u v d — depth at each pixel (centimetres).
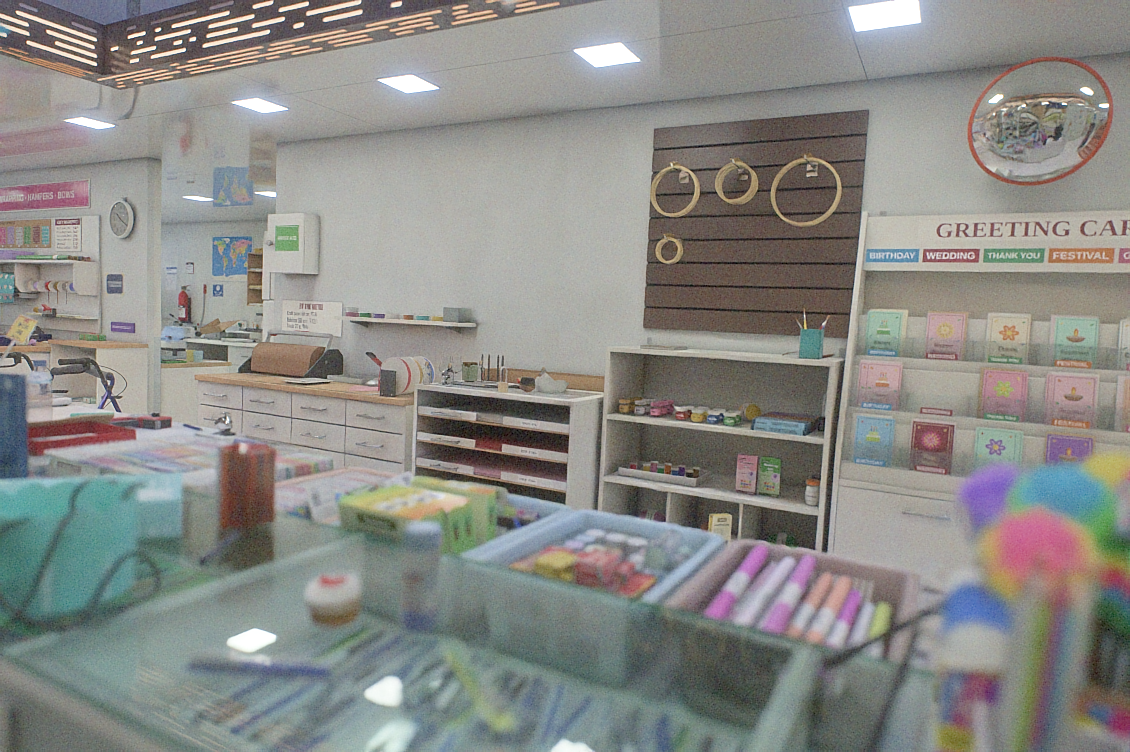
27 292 578.9
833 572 127.2
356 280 412.6
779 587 118.4
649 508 331.6
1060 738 46.4
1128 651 70.3
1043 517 57.5
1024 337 247.2
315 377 400.2
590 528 149.7
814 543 297.3
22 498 95.9
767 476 276.9
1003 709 54.1
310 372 396.8
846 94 284.9
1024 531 57.6
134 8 320.2
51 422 198.1
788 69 274.3
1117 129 244.9
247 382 378.7
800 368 296.9
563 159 345.9
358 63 290.6
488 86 311.7
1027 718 46.7
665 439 326.4
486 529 138.8
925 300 273.8
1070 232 241.7
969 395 249.4
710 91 304.2
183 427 234.8
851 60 262.3
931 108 271.0
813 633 102.4
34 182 570.4
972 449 242.3
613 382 300.2
